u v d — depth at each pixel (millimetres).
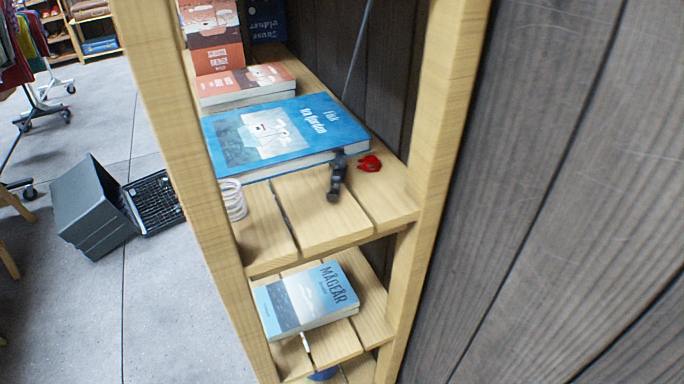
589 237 276
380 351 748
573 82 255
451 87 322
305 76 756
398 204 432
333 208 429
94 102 3339
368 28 537
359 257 772
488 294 429
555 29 255
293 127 538
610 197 250
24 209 1890
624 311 257
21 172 2435
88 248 1712
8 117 3218
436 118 348
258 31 918
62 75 4052
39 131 2929
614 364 274
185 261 1776
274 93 652
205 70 720
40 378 1274
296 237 403
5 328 1439
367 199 441
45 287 1636
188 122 244
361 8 533
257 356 479
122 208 2002
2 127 3052
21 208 1872
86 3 3991
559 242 308
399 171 485
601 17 218
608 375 281
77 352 1380
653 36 188
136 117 3034
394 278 564
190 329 1484
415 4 413
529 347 378
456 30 288
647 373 241
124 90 3529
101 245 1746
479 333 469
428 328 618
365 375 895
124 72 3956
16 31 2286
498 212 376
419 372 711
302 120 555
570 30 244
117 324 1493
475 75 357
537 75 284
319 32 728
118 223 1760
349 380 886
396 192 450
